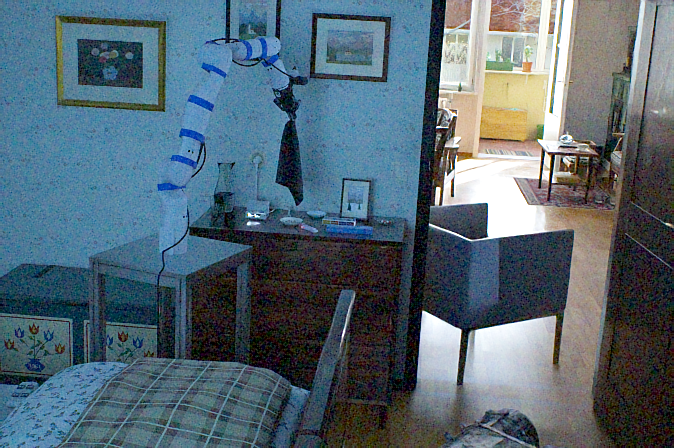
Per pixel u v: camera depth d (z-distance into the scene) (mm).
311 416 1931
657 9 3601
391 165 4046
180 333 2986
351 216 3991
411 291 4171
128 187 4188
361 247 3679
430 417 4020
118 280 4083
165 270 2959
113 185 4192
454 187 8772
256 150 4088
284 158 3622
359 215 3986
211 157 4119
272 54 3369
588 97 11069
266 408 2447
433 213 4825
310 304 3756
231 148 4101
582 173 10562
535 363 4710
